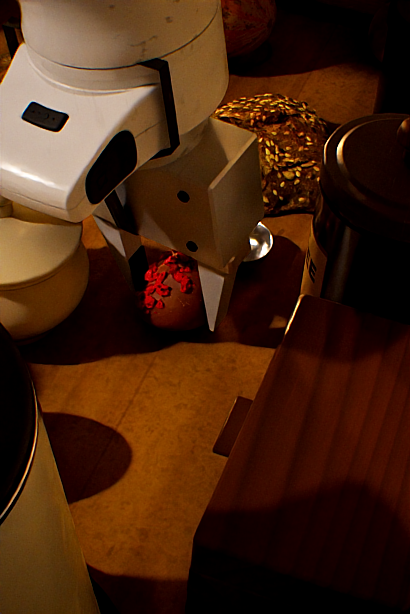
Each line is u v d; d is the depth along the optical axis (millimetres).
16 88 435
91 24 397
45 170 413
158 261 647
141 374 581
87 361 585
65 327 603
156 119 428
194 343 600
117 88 418
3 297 544
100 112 418
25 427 279
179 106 435
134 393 571
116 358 588
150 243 658
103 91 419
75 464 534
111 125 414
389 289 524
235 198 489
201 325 596
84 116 419
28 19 417
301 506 435
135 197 503
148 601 480
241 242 514
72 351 590
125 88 419
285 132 686
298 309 518
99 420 556
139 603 479
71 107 422
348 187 507
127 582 487
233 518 429
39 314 555
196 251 507
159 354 592
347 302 543
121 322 608
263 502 435
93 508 516
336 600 413
